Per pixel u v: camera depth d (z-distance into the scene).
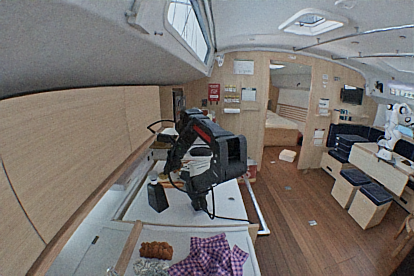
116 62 0.415
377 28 0.658
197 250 0.425
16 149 0.167
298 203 1.901
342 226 1.406
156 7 0.282
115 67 0.455
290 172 2.696
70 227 0.280
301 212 1.736
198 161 0.776
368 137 2.489
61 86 0.356
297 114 4.866
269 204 1.931
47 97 0.240
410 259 0.455
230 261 0.418
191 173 0.763
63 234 0.252
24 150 0.187
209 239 0.480
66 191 0.298
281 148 3.831
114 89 0.526
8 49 0.094
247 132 2.536
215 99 2.309
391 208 1.422
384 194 1.201
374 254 0.924
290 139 3.892
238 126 2.501
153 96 0.977
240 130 2.523
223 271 0.353
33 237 0.172
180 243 0.489
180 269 0.367
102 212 0.583
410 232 0.673
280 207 1.861
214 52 2.119
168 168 0.447
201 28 0.968
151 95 0.939
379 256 0.875
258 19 1.031
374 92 2.106
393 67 1.210
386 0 0.329
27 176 0.190
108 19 0.195
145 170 0.714
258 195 2.122
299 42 1.597
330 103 2.377
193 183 0.594
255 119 2.466
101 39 0.247
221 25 1.068
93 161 0.418
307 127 2.509
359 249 1.054
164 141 0.572
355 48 1.276
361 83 2.231
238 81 2.267
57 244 0.224
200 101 2.360
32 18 0.088
